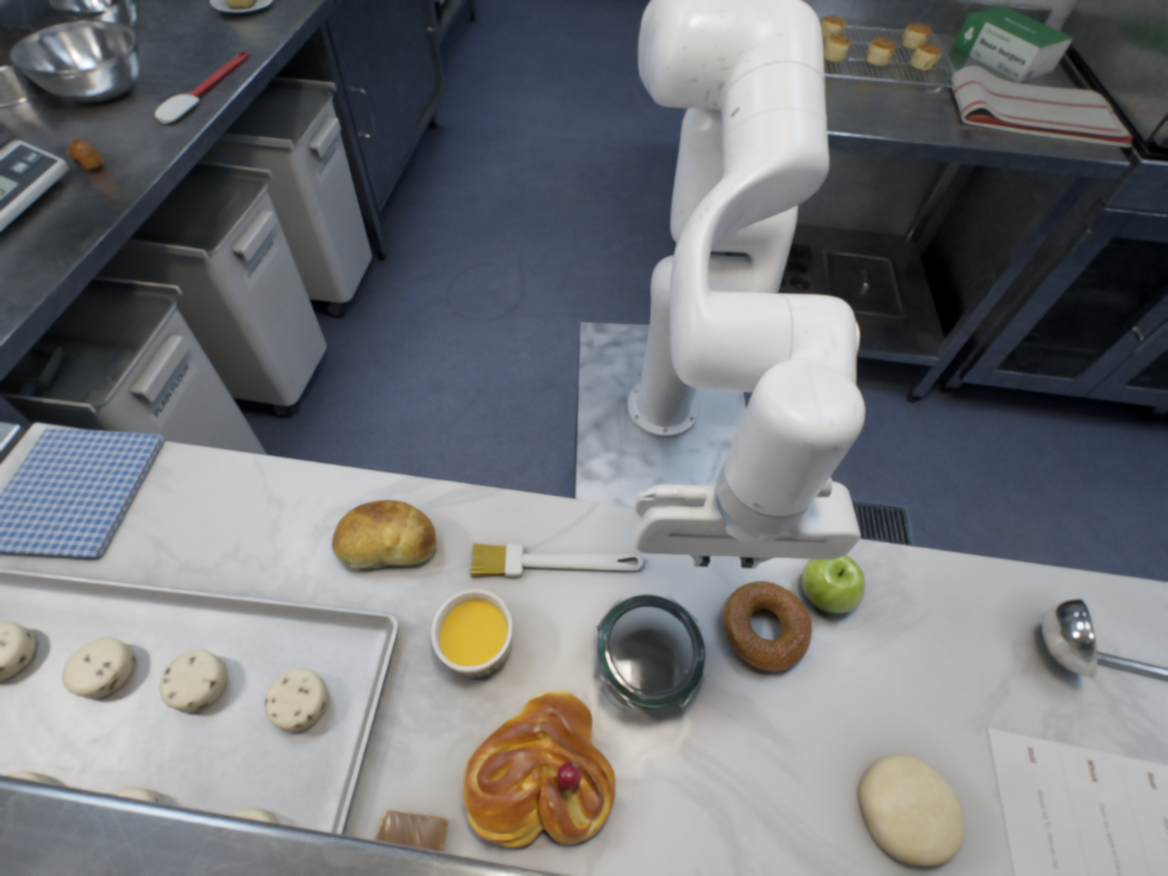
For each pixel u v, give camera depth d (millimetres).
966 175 2115
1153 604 757
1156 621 745
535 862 587
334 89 1841
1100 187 1472
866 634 725
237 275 1507
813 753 649
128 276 1501
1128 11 1455
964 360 1959
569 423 2011
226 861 191
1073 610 675
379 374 2107
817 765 642
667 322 835
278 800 608
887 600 750
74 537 753
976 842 607
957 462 1968
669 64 495
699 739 653
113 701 656
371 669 683
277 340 1728
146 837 194
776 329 434
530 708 632
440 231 2570
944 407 2100
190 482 815
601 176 2842
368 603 728
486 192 2741
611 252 2525
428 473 1883
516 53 3539
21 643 663
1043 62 1550
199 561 751
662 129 3101
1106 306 2140
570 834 568
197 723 646
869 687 690
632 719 663
